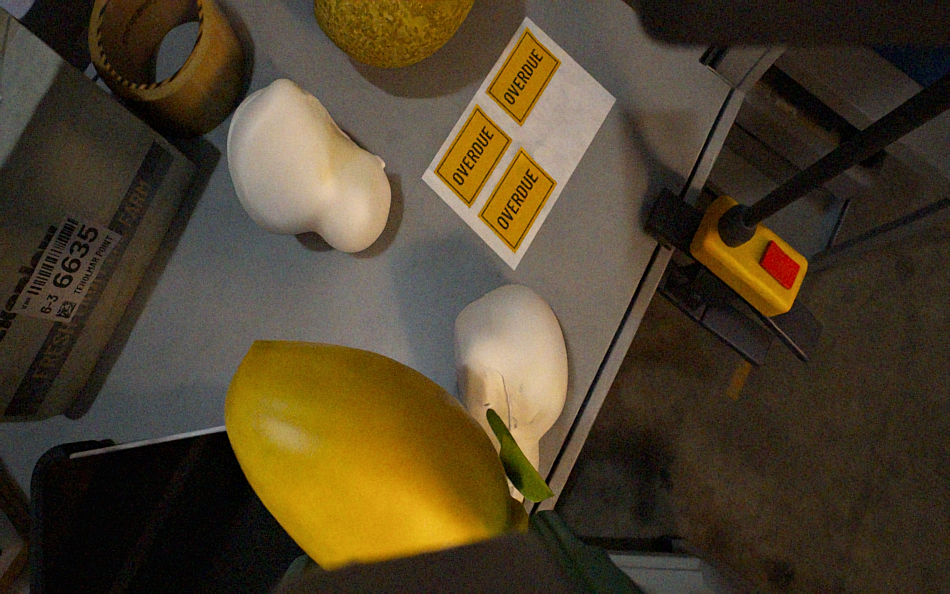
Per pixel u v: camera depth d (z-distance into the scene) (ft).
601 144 1.227
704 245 1.049
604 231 1.195
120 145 0.969
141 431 1.121
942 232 4.285
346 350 0.448
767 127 3.227
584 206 1.204
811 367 4.110
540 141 1.222
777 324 1.128
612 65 1.257
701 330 4.147
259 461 0.388
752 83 1.216
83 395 1.131
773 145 3.309
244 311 1.161
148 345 1.149
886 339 4.149
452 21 1.018
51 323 0.979
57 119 0.836
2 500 1.067
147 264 1.164
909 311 4.184
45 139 0.830
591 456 3.996
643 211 1.203
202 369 1.142
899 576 3.884
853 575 3.882
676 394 4.071
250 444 0.388
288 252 1.182
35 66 0.806
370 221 1.060
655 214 1.161
